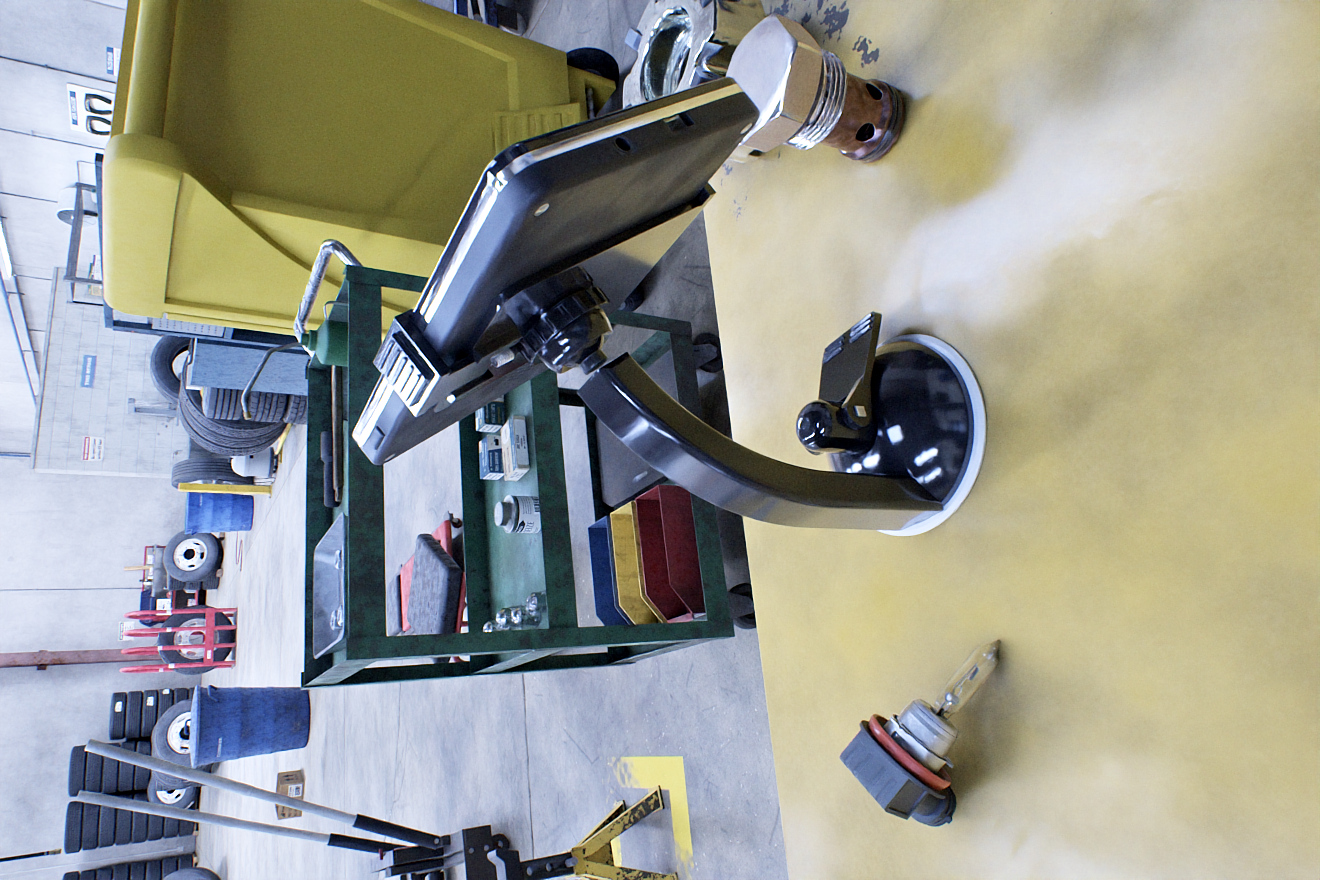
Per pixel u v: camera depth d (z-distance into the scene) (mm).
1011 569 253
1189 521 210
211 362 5653
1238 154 204
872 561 301
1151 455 219
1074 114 243
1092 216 237
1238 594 199
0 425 16875
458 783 3527
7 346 13755
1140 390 222
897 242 300
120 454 11495
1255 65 202
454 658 2620
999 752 252
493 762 3197
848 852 302
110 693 18524
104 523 19399
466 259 178
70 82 8534
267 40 1991
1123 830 219
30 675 17852
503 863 2001
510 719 3077
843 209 326
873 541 302
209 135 1847
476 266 177
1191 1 216
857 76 323
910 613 285
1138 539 220
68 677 18200
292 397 6679
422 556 2741
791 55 266
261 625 9840
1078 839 229
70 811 16779
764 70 277
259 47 1974
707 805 1998
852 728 305
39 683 17896
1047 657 241
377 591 1390
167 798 17331
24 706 17644
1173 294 216
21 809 17122
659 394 231
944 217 283
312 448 1851
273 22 2013
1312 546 186
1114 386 229
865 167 316
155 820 17394
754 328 370
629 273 251
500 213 164
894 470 271
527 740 2933
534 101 2362
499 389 281
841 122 291
